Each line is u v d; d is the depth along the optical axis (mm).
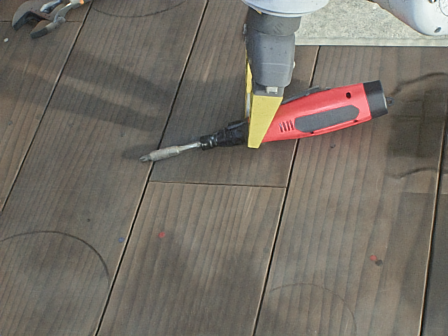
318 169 1093
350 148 1104
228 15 1276
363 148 1101
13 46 1310
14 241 1103
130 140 1168
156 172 1131
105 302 1032
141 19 1300
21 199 1140
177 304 1015
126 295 1032
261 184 1094
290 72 1025
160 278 1039
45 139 1193
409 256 1003
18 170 1170
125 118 1192
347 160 1094
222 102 1182
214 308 1004
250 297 1005
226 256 1042
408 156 1082
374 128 1116
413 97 1135
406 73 1160
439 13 840
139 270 1050
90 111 1210
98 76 1246
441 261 993
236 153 1128
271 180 1095
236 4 1286
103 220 1100
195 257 1048
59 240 1093
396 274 993
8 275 1075
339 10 1239
